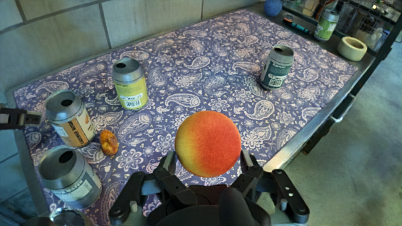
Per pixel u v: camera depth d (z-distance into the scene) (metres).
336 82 0.636
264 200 1.214
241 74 0.622
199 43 0.724
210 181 0.392
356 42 0.762
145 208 0.350
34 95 0.503
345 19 2.346
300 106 0.549
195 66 0.632
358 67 0.714
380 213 1.173
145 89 0.469
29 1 0.442
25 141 0.413
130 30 0.686
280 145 0.459
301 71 0.658
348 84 0.637
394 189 1.288
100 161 0.401
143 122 0.474
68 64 0.598
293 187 0.157
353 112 1.782
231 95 0.557
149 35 0.749
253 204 0.143
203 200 0.149
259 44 0.751
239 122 0.496
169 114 0.496
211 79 0.596
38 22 0.486
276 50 0.516
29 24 0.473
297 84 0.611
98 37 0.626
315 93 0.590
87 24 0.578
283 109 0.536
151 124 0.472
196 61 0.650
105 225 0.325
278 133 0.482
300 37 0.820
